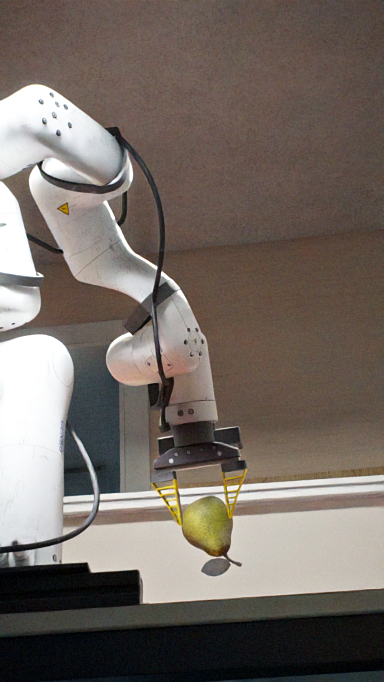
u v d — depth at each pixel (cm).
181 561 240.9
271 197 309.2
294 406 297.9
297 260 322.6
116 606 103.7
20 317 125.1
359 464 287.0
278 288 318.3
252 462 290.8
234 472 289.9
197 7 247.5
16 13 246.5
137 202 308.3
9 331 319.7
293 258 323.2
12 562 110.3
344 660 100.5
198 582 238.2
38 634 103.6
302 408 297.3
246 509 246.2
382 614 102.4
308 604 102.4
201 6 247.3
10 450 117.3
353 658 100.5
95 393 406.7
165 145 287.9
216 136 285.7
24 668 102.0
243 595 236.0
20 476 115.6
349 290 315.2
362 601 102.2
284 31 255.0
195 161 294.1
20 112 123.8
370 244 322.7
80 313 321.6
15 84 265.9
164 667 101.2
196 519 147.6
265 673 102.8
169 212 313.1
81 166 129.1
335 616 102.7
